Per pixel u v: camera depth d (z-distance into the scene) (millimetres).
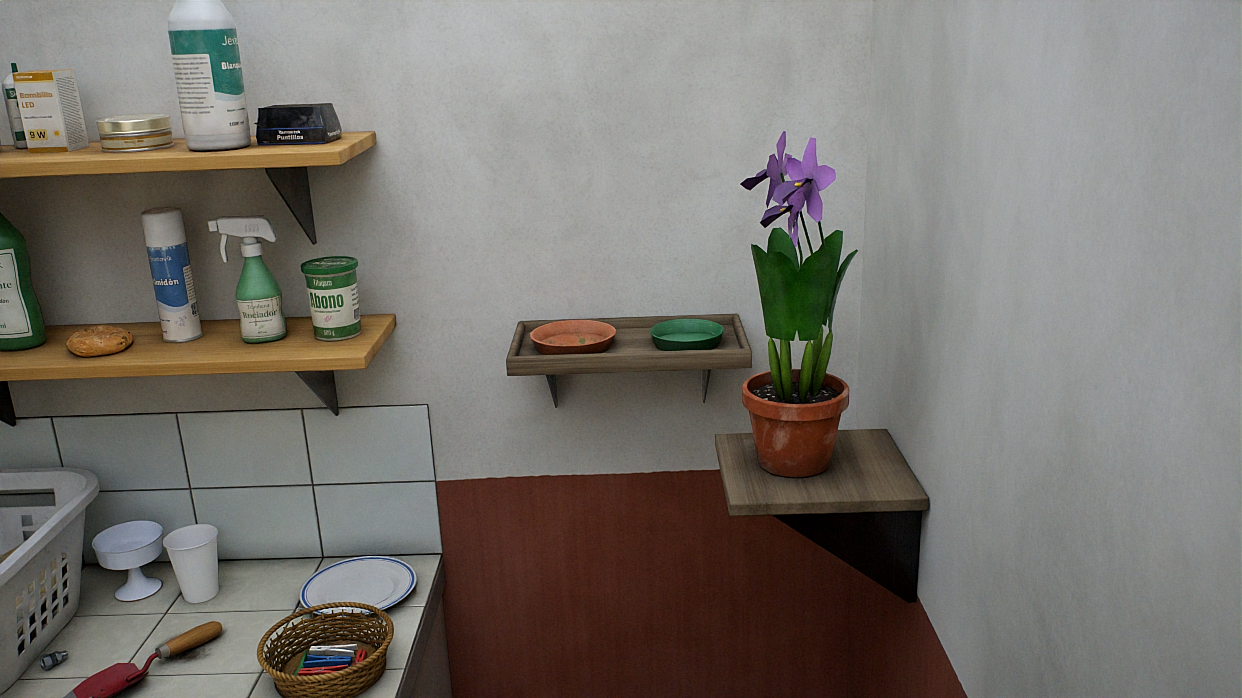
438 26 1655
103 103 1697
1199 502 729
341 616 1733
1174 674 772
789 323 1404
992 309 1138
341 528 1934
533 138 1710
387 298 1798
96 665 1658
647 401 1855
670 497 1915
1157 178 772
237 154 1494
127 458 1892
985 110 1139
